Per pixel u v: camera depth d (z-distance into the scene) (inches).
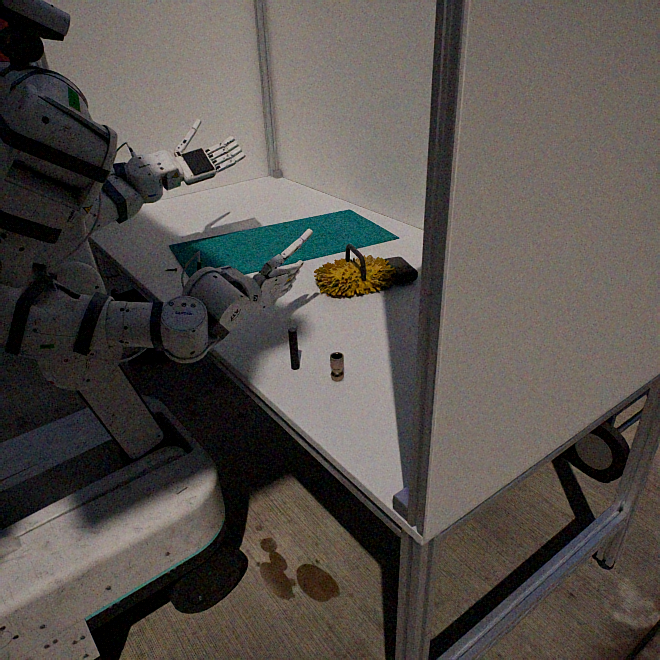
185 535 49.13
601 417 39.18
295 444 76.32
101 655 52.56
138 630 54.53
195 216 72.88
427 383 24.43
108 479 50.74
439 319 22.48
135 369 93.09
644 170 27.28
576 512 64.96
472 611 55.07
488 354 25.32
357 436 35.81
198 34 73.59
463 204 20.16
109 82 69.54
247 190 81.87
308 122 77.20
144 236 67.32
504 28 17.95
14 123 29.20
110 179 53.12
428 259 21.80
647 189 28.26
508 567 59.11
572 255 26.34
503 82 18.91
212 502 50.83
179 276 57.31
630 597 55.78
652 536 61.81
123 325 36.25
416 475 27.65
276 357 43.92
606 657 50.90
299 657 51.80
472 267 21.99
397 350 44.21
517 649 51.77
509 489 34.34
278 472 71.95
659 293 34.69
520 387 28.48
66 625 44.70
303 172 82.21
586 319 29.95
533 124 20.76
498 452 29.92
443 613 54.99
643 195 28.25
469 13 16.86
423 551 30.64
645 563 58.98
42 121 29.91
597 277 28.78
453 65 17.90
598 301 29.96
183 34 72.49
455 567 59.31
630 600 55.51
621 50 22.24
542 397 30.50
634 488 52.26
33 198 31.37
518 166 21.21
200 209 75.22
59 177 32.29
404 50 59.46
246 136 83.34
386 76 62.76
